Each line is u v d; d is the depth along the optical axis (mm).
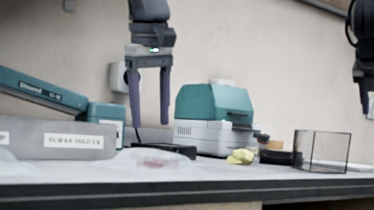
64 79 1066
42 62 1027
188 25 1259
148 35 776
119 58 1145
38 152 675
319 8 1594
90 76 1105
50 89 836
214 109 1025
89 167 625
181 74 1275
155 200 533
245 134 1054
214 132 1028
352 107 1836
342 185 777
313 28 1594
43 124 672
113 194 495
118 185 497
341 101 1780
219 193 596
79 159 719
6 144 644
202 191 577
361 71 895
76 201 469
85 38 1080
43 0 1003
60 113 1075
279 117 1568
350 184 793
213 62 1339
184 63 1274
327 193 753
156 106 1242
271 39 1473
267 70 1488
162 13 772
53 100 843
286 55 1532
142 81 1200
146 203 525
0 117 633
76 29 1062
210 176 630
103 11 1096
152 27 768
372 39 827
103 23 1101
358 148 1920
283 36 1506
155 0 765
